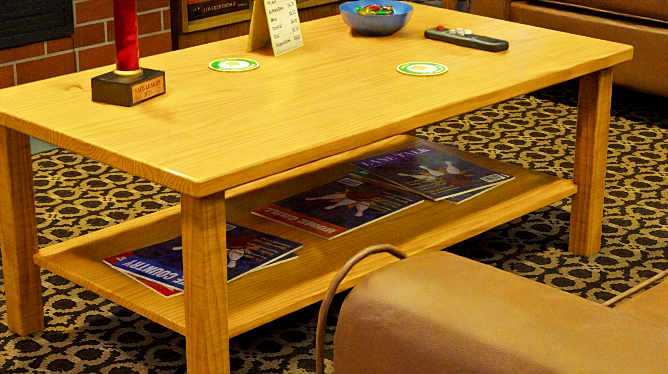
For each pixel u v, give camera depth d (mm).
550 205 3007
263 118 2148
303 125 2113
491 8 3764
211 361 2013
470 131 3524
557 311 1056
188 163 1938
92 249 2373
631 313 1455
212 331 1999
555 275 2640
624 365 981
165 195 3064
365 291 1137
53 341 2364
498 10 3758
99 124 2116
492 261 2706
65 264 2310
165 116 2158
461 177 2706
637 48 3486
